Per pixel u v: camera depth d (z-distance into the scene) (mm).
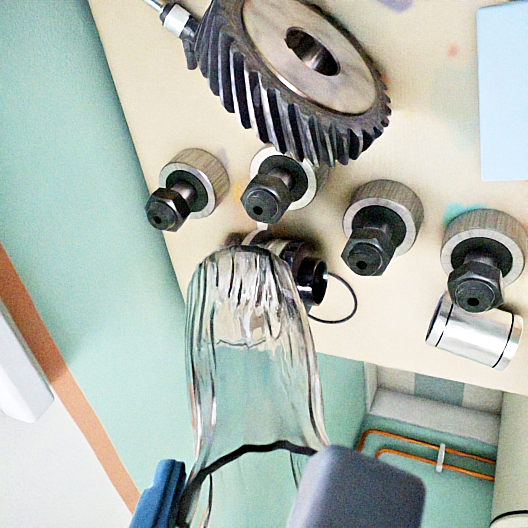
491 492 1590
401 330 521
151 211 443
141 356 590
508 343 421
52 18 418
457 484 1625
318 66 339
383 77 376
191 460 732
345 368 1503
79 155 464
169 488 191
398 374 1866
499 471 1353
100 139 485
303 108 281
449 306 437
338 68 324
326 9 363
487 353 428
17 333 429
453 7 331
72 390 497
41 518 483
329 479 86
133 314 566
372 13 353
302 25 326
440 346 446
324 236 487
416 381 1851
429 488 1628
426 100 374
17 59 394
